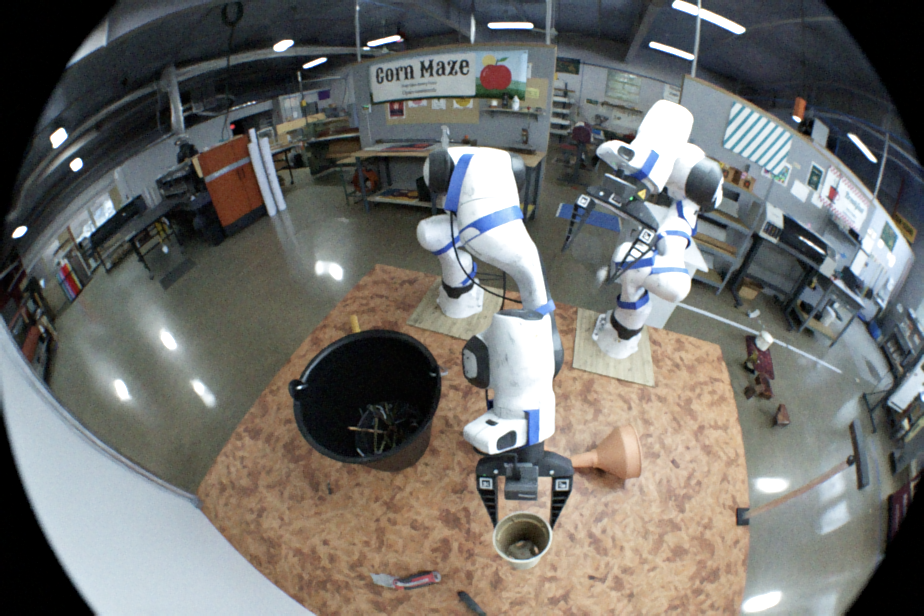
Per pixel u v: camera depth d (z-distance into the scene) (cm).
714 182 34.1
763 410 141.4
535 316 35.9
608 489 60.7
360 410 74.0
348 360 66.6
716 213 199.6
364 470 65.2
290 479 60.6
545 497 60.8
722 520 46.9
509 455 30.4
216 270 281.0
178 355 178.2
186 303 233.5
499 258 44.8
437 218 80.8
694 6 137.1
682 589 36.2
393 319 105.9
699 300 237.5
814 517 62.4
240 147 296.7
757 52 186.0
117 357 164.0
